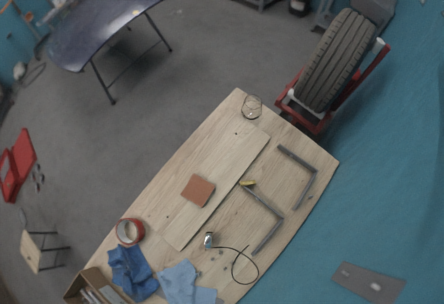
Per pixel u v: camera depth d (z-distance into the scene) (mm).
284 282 498
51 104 1855
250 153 792
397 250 216
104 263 664
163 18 2218
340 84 730
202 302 626
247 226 725
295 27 2140
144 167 1611
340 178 700
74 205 1494
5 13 873
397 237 237
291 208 743
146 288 621
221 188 752
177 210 726
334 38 661
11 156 1592
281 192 762
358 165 609
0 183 1336
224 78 1869
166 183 775
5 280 987
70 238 1393
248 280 659
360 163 602
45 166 1607
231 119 836
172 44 2037
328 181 772
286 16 2215
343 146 918
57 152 1656
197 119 1738
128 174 1592
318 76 773
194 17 2197
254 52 1979
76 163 1620
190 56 1968
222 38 2051
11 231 1321
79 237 1403
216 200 738
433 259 127
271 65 1923
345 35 639
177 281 644
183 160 803
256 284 659
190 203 735
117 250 679
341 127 1205
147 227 721
